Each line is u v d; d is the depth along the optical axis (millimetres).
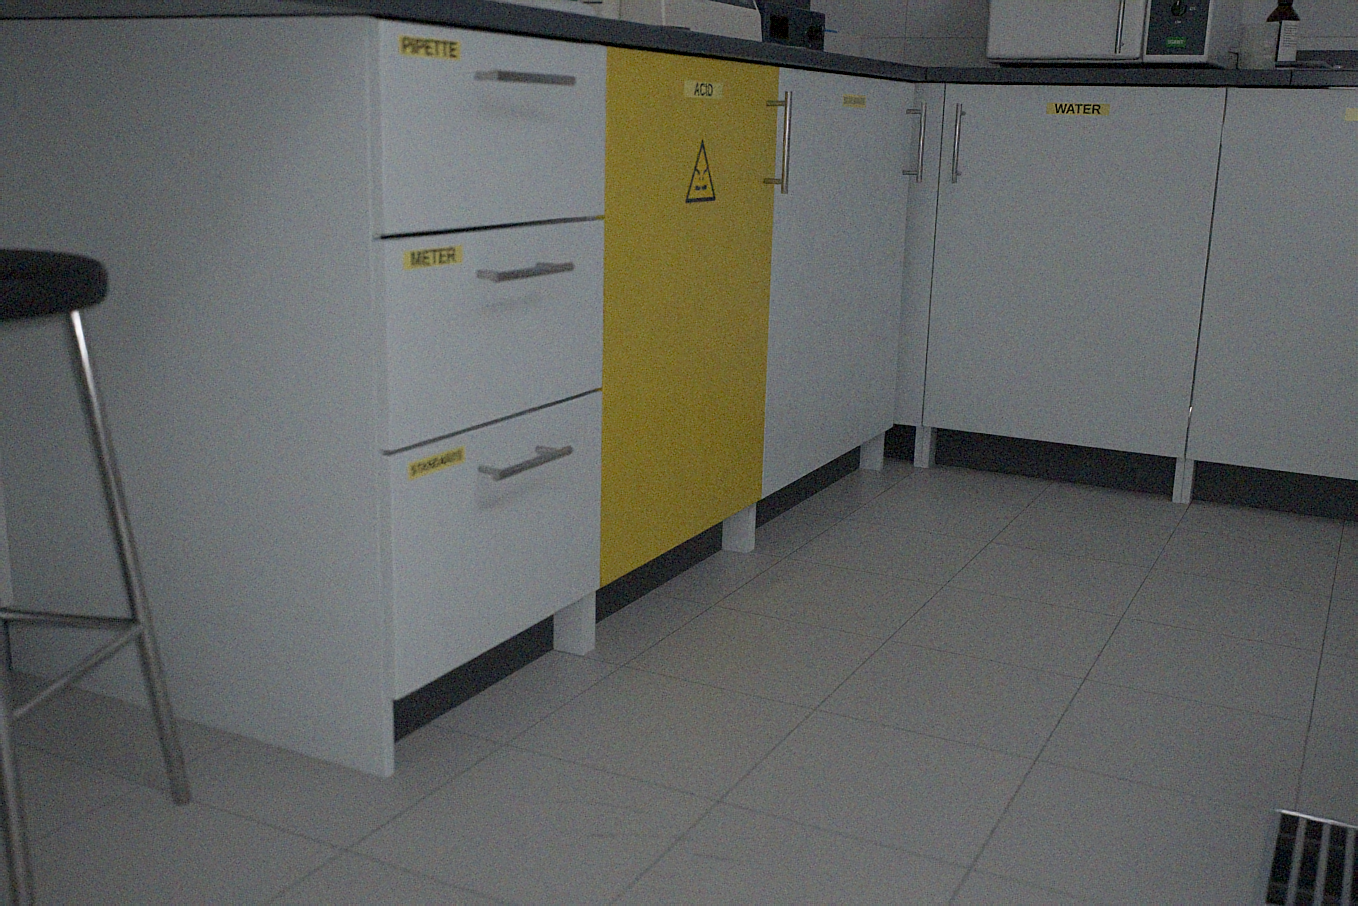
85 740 1720
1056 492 3031
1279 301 2783
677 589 2335
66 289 1262
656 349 2075
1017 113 2944
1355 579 2488
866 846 1518
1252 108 2736
